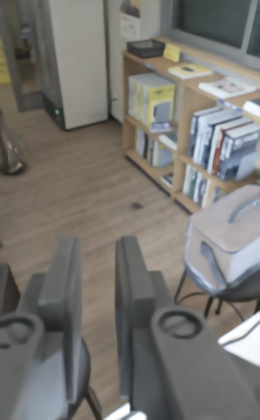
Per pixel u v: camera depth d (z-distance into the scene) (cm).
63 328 6.9
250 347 52.6
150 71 235.7
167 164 247.8
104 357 140.7
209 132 173.5
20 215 211.5
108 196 229.6
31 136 296.5
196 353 5.6
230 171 176.1
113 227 204.9
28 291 8.3
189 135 196.4
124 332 7.2
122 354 7.3
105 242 194.5
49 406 6.4
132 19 239.9
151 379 6.4
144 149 249.6
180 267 180.9
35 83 405.4
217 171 180.1
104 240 195.8
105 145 286.9
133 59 206.8
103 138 296.9
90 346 144.4
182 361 5.4
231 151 165.8
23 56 482.0
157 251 189.8
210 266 89.9
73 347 7.1
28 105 337.3
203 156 185.7
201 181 204.2
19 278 172.3
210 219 91.4
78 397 73.4
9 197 225.9
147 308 6.9
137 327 7.0
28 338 6.1
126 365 7.4
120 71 281.0
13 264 179.6
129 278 7.8
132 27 243.3
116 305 9.1
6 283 139.9
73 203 222.5
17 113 334.6
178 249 191.5
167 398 5.2
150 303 6.9
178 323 6.5
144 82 219.2
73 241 9.7
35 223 206.0
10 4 451.7
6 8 451.8
